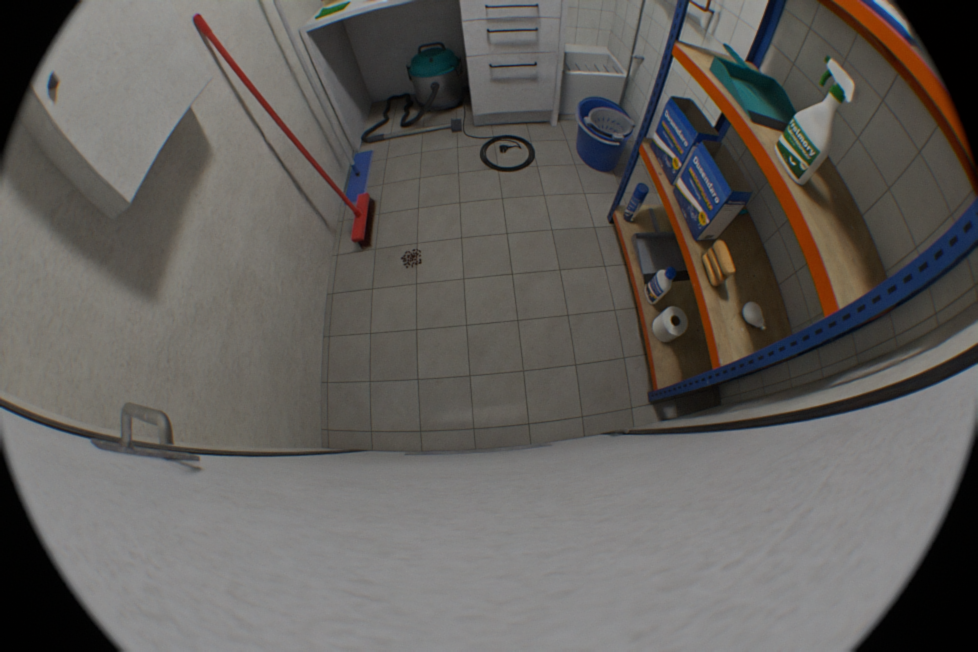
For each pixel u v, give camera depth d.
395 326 1.356
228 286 0.767
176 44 0.301
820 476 0.092
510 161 1.653
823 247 0.351
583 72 1.499
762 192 0.787
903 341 0.261
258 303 0.916
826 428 0.163
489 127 1.770
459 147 1.718
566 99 1.684
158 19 0.203
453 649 0.055
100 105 0.166
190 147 0.553
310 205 1.298
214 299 0.701
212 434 0.605
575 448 0.740
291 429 0.996
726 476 0.180
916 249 0.206
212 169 0.663
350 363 1.307
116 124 0.227
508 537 0.166
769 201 0.762
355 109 1.692
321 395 1.260
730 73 0.532
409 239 1.507
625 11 1.253
